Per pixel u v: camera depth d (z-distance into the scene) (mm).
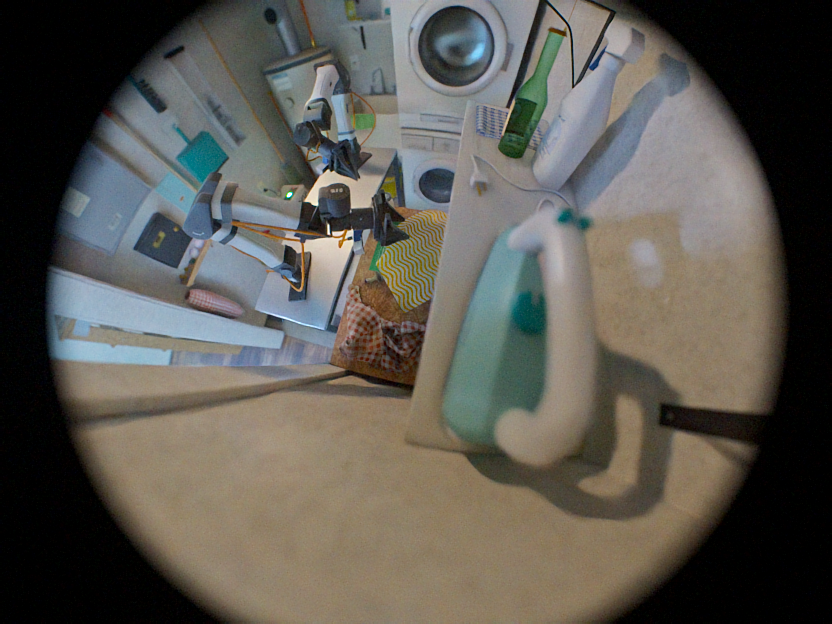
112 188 251
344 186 348
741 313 52
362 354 522
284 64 584
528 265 169
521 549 62
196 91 413
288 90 738
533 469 157
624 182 177
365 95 1089
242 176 933
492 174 303
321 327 580
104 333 301
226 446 93
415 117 844
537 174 294
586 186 262
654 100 97
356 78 985
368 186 738
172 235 578
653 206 137
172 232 574
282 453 115
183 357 1379
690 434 72
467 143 330
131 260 434
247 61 544
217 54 363
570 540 62
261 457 100
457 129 873
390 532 73
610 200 208
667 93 77
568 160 227
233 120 653
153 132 338
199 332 712
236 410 145
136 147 300
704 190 75
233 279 1100
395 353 541
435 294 241
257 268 1311
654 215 137
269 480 83
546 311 149
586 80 134
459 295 241
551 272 111
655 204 134
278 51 666
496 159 316
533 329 146
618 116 161
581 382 77
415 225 662
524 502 105
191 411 105
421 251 634
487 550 64
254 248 392
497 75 549
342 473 117
